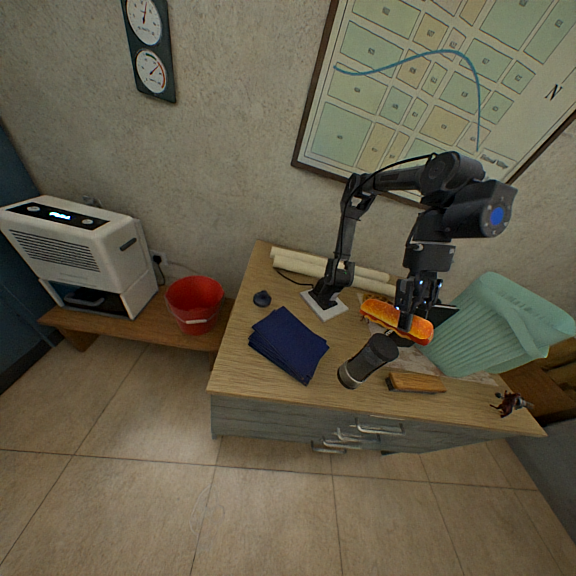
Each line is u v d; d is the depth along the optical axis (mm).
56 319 875
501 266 1028
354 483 973
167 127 686
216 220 913
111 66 592
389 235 932
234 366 466
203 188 819
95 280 771
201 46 559
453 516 982
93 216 713
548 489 1148
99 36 553
